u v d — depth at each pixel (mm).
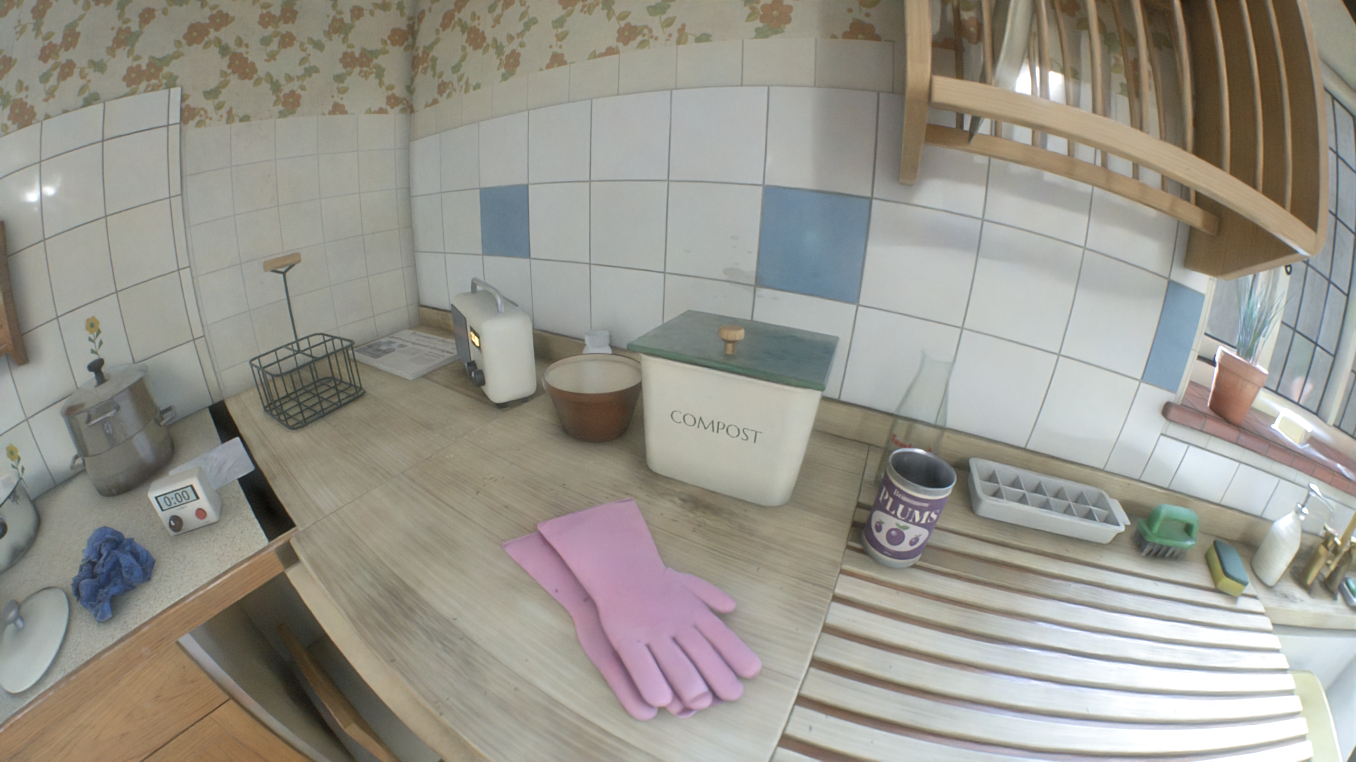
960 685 260
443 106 826
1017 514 427
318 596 414
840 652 313
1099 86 163
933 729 230
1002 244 439
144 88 299
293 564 385
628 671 298
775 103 521
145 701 177
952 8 345
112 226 346
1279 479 199
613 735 250
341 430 602
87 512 275
